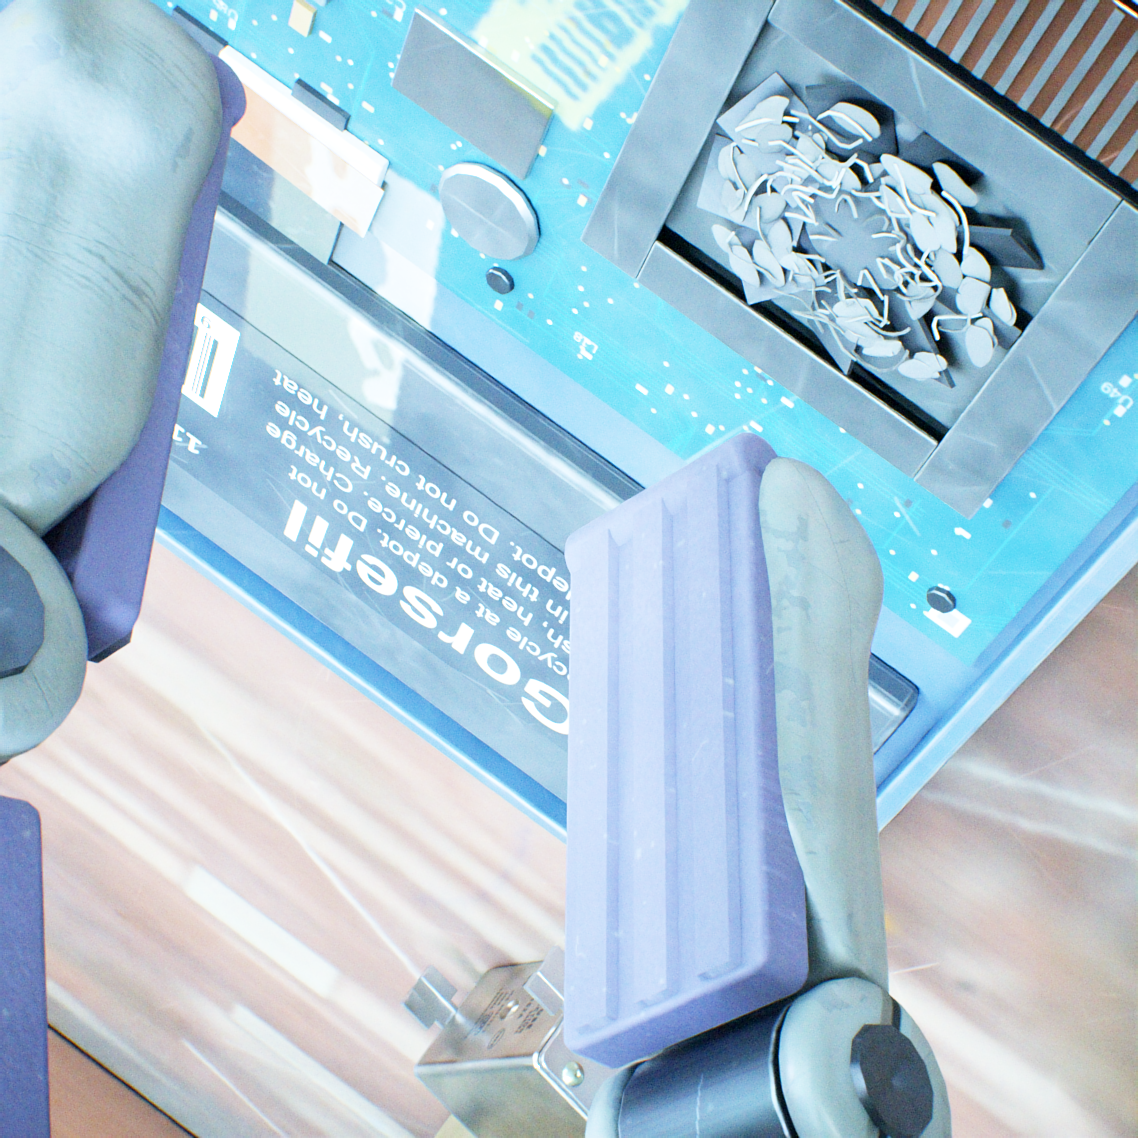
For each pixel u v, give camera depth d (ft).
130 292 0.390
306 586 1.454
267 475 1.391
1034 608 1.146
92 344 0.379
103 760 1.960
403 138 1.159
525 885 1.713
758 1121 0.438
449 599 1.375
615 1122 0.462
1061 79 0.905
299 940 1.990
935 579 1.165
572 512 1.256
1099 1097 1.493
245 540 1.456
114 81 0.407
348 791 1.763
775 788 0.462
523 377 1.240
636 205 1.074
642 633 0.499
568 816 0.495
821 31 0.950
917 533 1.150
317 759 1.755
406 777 1.700
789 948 0.445
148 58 0.414
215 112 0.422
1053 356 0.999
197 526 1.476
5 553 0.347
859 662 0.501
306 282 1.249
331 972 1.998
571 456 1.240
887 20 0.937
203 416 1.386
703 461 0.509
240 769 1.835
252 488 1.410
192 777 1.890
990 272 0.989
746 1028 0.451
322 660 1.490
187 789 1.910
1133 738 1.247
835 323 1.065
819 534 0.500
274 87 1.176
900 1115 0.439
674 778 0.476
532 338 1.208
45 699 0.344
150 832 2.006
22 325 0.375
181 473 1.444
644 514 0.515
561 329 1.191
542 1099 1.686
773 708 0.473
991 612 1.159
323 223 1.232
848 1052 0.439
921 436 1.075
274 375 1.318
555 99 1.084
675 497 0.511
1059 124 0.920
